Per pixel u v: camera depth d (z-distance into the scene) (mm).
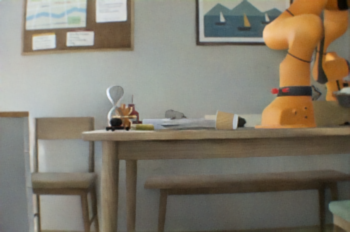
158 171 2691
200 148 1433
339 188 2686
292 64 1472
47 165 2693
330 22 1787
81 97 2697
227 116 1417
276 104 1462
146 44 2699
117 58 2698
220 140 1433
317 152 1431
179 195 2689
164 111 2694
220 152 1432
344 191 2686
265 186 2453
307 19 1415
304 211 2686
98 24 2691
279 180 2301
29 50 2691
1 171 1471
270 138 1432
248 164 2690
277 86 2694
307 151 1431
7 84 2699
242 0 2681
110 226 1411
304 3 1525
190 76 2696
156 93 2695
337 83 1998
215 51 2697
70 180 2230
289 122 1434
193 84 2695
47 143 2695
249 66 2695
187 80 2696
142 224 2688
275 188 2453
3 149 1478
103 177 1420
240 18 2680
